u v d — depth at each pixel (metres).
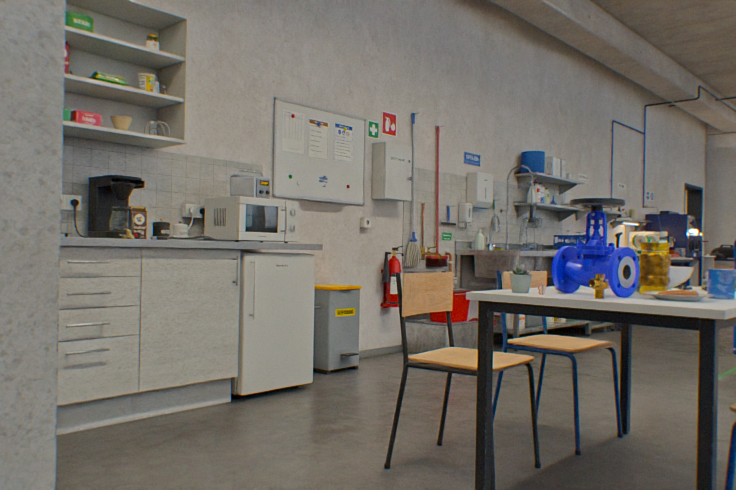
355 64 5.171
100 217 3.454
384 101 5.440
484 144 6.607
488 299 2.163
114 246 3.057
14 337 0.641
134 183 3.535
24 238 0.647
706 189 12.450
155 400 3.339
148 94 3.502
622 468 2.663
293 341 3.933
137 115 3.763
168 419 3.276
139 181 3.499
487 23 6.620
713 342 1.731
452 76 6.171
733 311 1.752
